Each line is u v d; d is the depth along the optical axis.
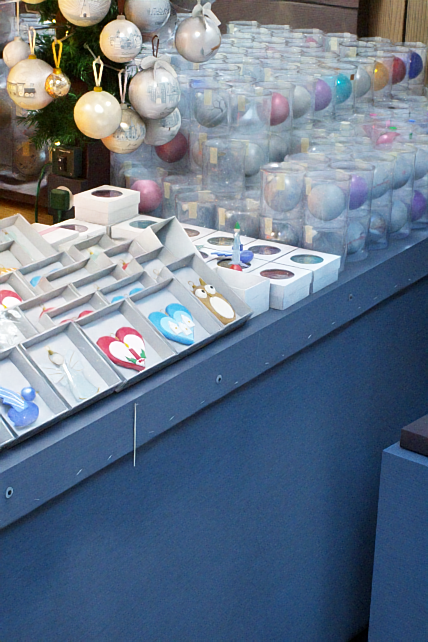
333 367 2.760
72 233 2.712
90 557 2.163
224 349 2.357
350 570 3.042
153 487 2.288
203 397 2.332
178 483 2.353
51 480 2.021
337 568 2.981
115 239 2.826
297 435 2.677
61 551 2.102
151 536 2.315
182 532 2.399
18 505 1.968
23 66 2.829
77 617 2.163
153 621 2.381
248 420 2.510
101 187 2.912
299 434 2.684
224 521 2.522
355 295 2.737
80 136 2.949
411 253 2.920
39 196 3.175
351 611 3.095
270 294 2.539
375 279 2.799
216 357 2.341
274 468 2.628
